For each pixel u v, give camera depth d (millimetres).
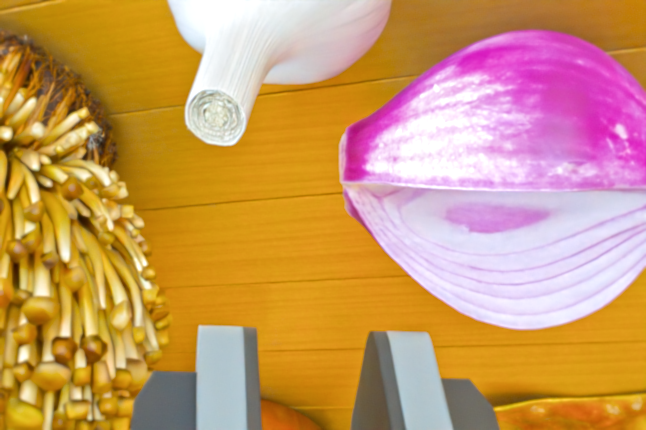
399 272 347
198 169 325
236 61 192
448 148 219
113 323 246
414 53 270
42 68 293
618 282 246
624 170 215
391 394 114
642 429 383
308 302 372
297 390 425
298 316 381
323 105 292
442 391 115
